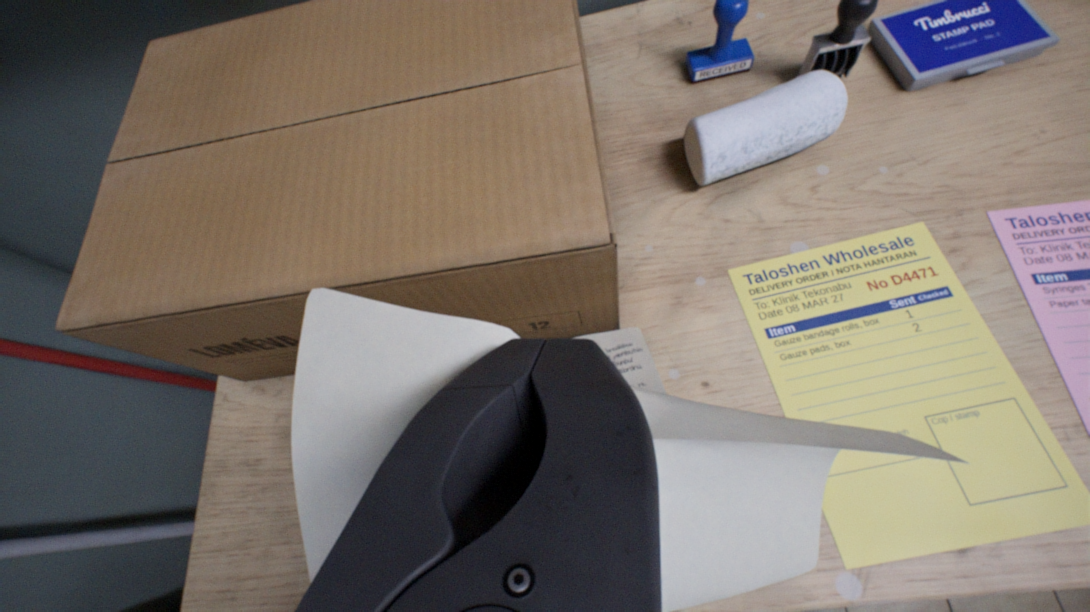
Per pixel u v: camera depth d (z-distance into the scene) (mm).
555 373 129
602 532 83
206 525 355
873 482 290
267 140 284
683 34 450
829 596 273
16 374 759
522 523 87
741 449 235
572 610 73
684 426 173
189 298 251
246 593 332
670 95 426
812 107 335
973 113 368
